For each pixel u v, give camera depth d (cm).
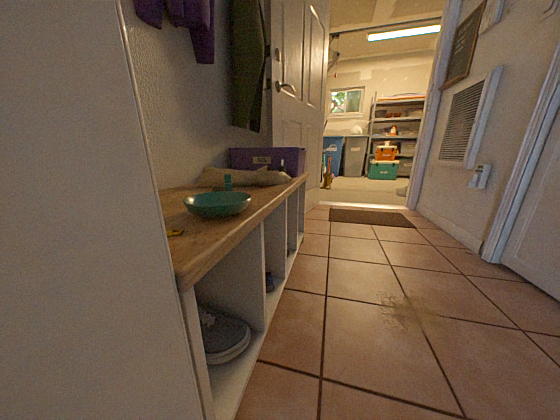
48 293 10.3
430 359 55.9
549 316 70.3
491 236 104.0
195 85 74.8
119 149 13.1
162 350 18.1
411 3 274.0
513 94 98.8
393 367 53.8
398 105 436.9
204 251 23.7
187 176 74.4
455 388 49.0
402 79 423.9
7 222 8.8
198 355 26.0
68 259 11.0
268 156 91.8
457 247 121.4
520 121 93.9
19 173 9.0
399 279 91.1
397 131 430.8
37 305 9.9
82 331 11.9
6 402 9.2
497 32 112.3
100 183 12.2
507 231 98.2
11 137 8.7
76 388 11.8
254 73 89.4
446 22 155.9
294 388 49.1
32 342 9.9
